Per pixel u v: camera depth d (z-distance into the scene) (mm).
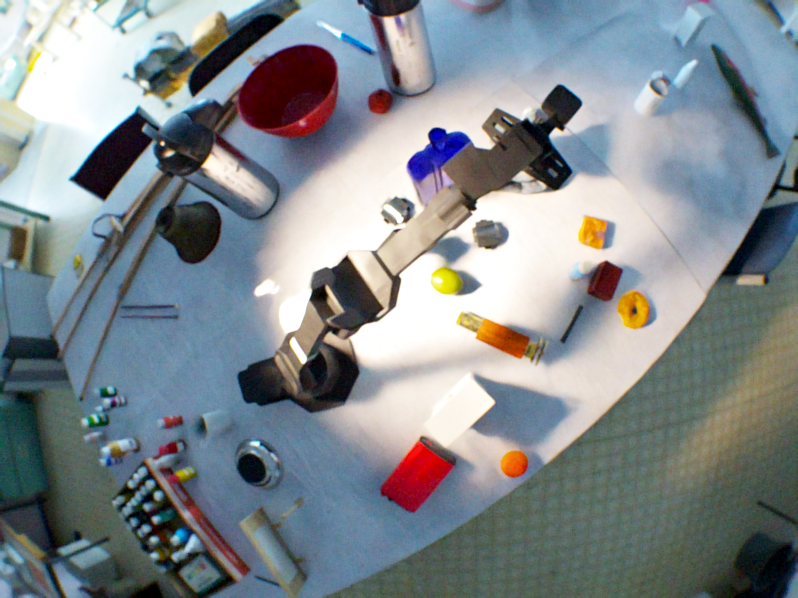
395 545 779
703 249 716
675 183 747
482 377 794
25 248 2081
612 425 1365
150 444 939
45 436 2028
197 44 1545
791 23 978
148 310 986
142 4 2139
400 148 890
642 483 1292
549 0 867
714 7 738
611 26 819
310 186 922
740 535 1070
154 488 850
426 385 814
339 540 804
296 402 854
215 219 953
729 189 708
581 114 814
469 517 758
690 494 1218
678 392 1313
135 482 842
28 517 1770
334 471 828
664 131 763
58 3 2096
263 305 908
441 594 1396
